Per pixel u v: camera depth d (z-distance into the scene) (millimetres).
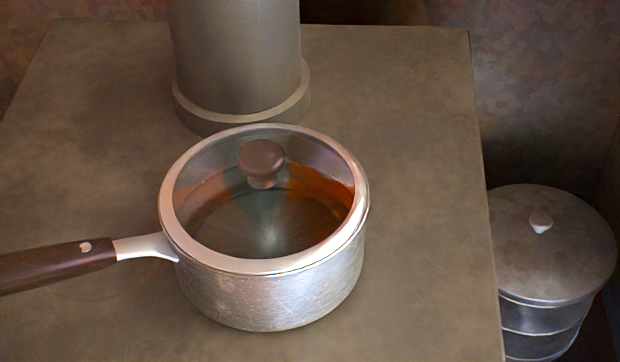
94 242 628
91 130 855
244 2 732
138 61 933
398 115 862
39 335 683
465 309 692
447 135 840
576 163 1529
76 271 614
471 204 774
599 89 1408
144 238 652
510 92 1423
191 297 681
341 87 895
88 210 778
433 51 936
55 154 831
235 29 750
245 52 769
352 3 1318
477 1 1302
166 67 925
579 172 1544
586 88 1408
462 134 840
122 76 915
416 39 952
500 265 1336
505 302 1347
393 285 710
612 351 1493
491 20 1325
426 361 658
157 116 868
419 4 1312
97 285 717
